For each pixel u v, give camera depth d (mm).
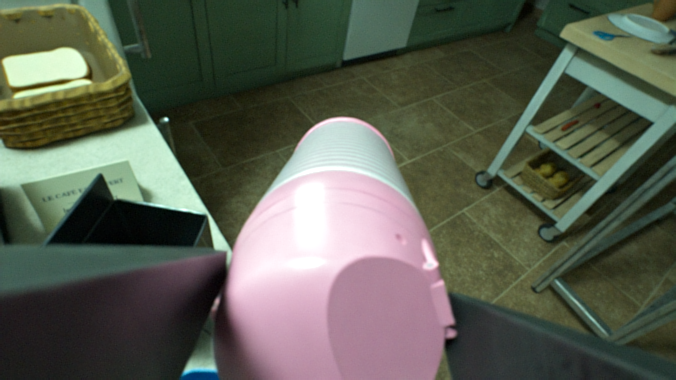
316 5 2074
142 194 485
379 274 82
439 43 3118
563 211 1685
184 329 77
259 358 81
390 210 103
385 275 83
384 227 93
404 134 2193
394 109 2357
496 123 2438
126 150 533
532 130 1626
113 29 743
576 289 1622
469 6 2924
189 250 86
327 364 80
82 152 518
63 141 526
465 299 96
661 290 1696
